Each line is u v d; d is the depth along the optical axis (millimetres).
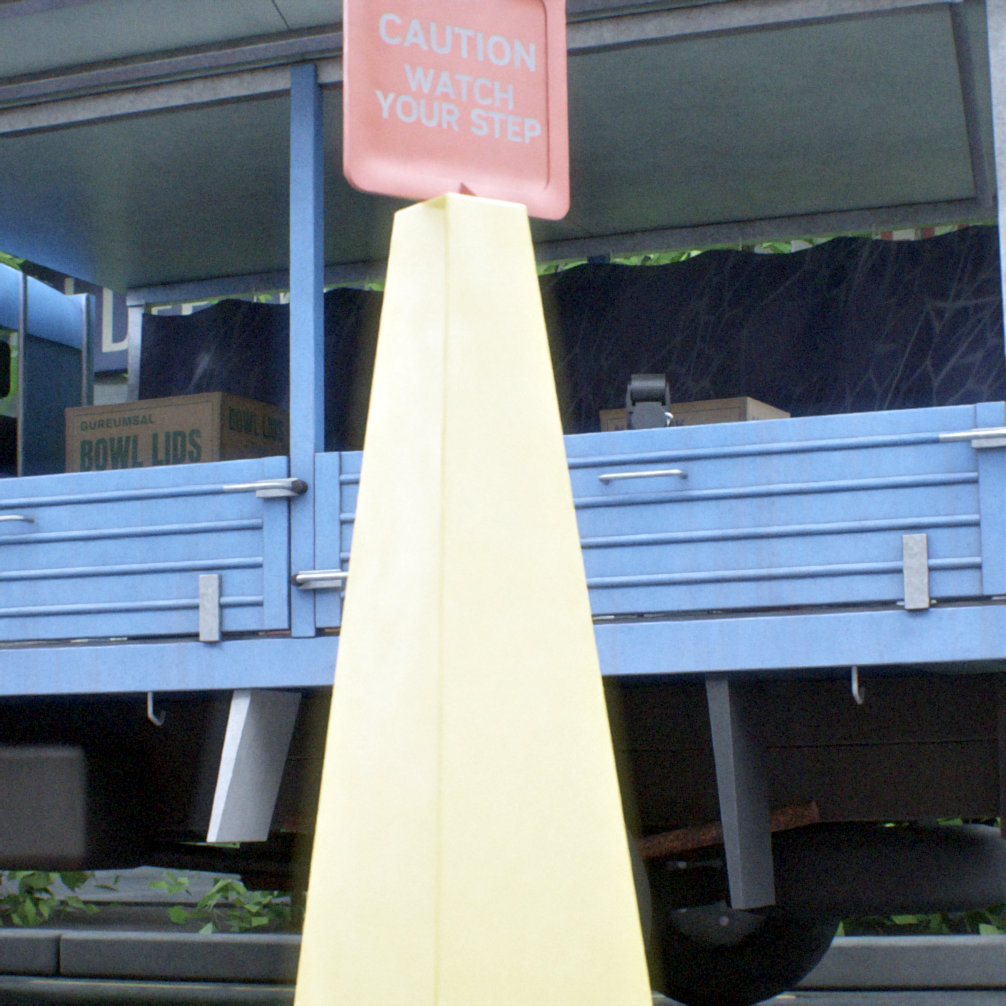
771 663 4023
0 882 7422
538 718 2152
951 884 4483
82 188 5397
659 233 5892
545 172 2345
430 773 2089
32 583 4585
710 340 5793
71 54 4598
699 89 4728
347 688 2221
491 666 2134
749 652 4040
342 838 2188
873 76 4646
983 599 4067
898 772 4353
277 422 5912
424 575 2146
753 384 5727
